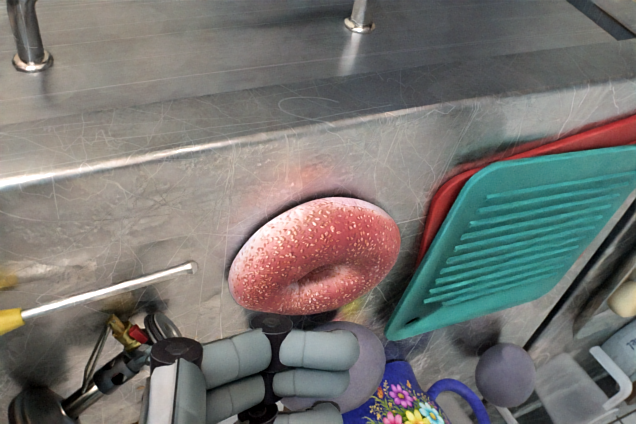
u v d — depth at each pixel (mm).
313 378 196
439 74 313
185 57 302
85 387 299
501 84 315
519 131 336
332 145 279
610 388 959
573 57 349
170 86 284
